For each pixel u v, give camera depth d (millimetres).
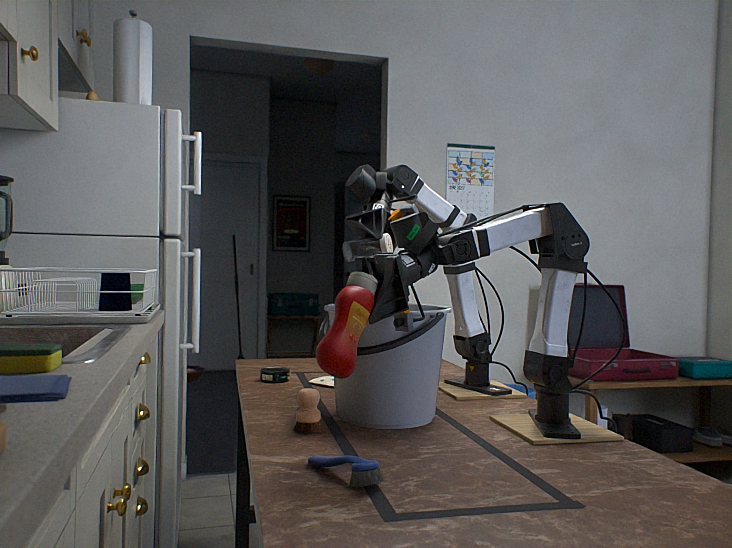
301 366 2017
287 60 5584
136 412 1733
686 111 3732
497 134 3421
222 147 5974
